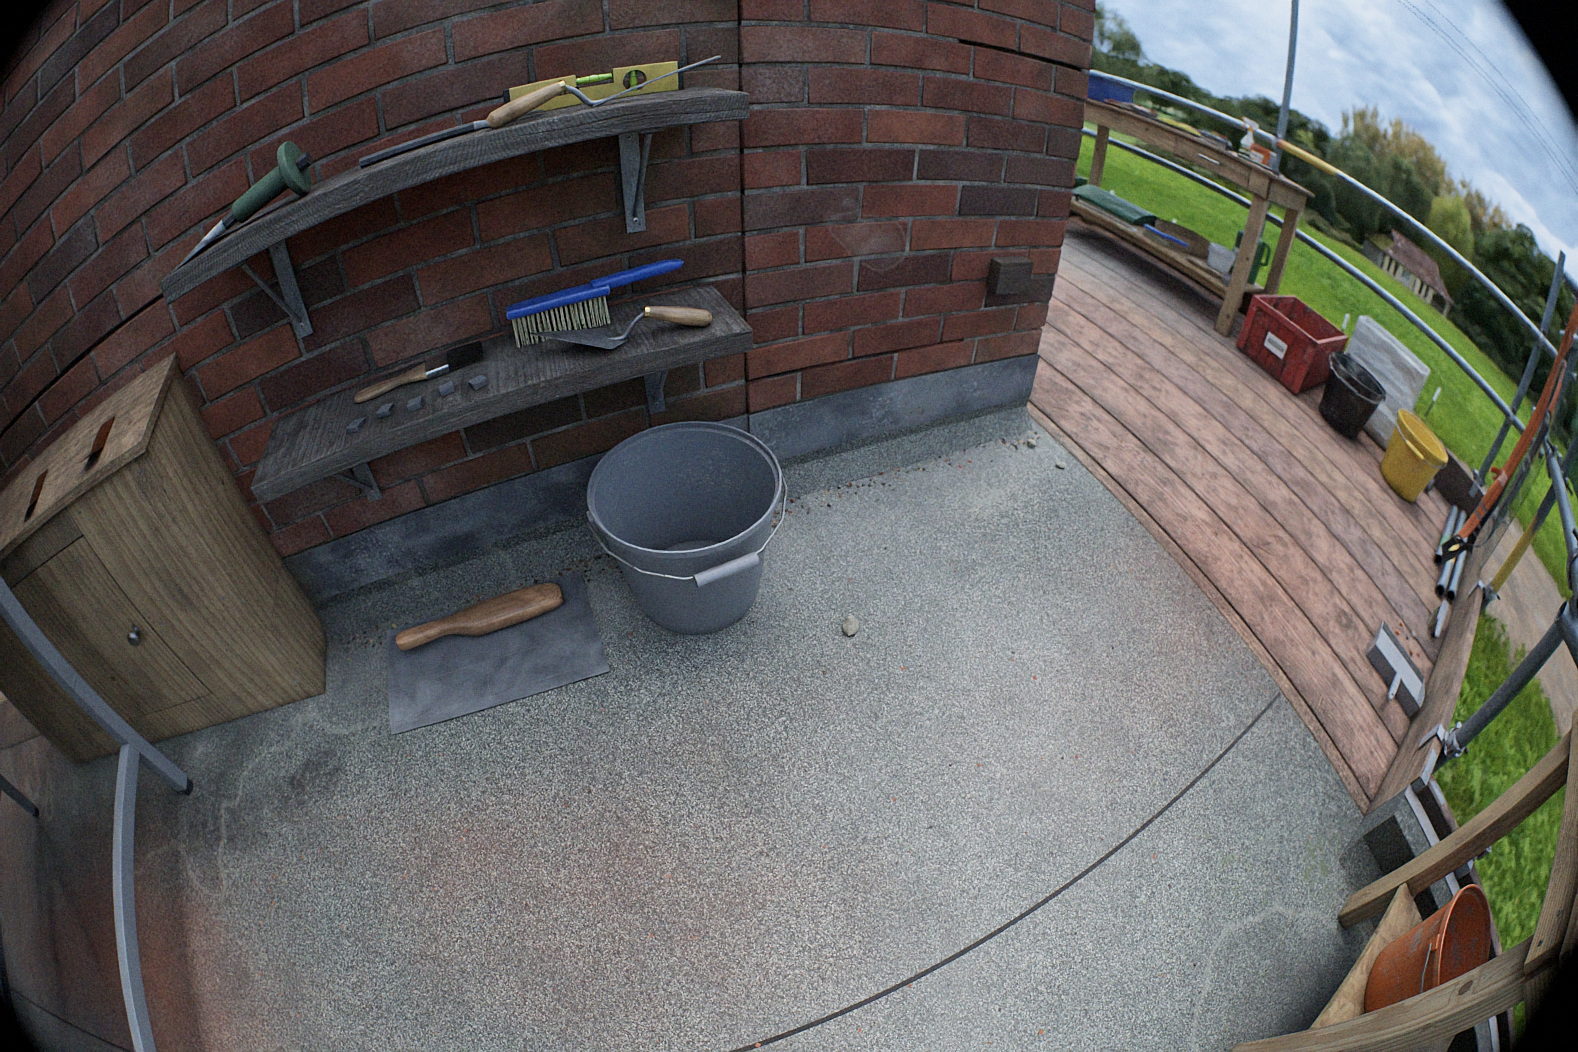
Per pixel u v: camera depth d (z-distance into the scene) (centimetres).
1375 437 166.7
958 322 126.1
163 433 55.5
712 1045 61.4
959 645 108.8
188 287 43.1
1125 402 167.3
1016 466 144.4
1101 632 109.5
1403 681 85.4
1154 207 1474.2
